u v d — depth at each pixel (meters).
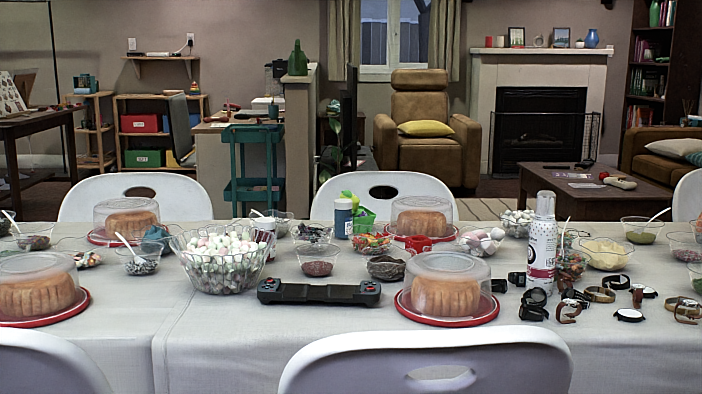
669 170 4.447
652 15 6.090
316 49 6.454
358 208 1.836
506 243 1.663
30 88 4.987
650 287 1.331
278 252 1.576
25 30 6.301
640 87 6.209
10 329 0.915
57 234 1.716
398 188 2.060
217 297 1.288
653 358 1.140
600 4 6.466
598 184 3.782
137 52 6.391
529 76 6.252
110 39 6.352
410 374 1.147
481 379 0.941
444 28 6.320
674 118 5.720
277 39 6.416
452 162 5.424
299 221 1.858
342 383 0.935
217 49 6.415
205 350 1.100
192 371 1.109
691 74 5.637
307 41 6.433
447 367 1.143
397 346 0.882
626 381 1.153
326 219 2.023
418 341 0.888
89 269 1.451
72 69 6.402
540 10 6.456
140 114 6.481
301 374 0.930
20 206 4.263
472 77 6.525
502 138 6.356
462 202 5.243
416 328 1.158
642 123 6.268
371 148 5.573
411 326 1.166
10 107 4.343
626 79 6.415
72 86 6.439
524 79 6.256
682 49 5.585
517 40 6.421
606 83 6.648
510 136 6.360
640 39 6.252
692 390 1.159
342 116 3.762
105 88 6.457
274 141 3.489
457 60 6.408
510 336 0.908
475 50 6.264
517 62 6.217
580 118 6.386
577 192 3.569
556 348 0.944
